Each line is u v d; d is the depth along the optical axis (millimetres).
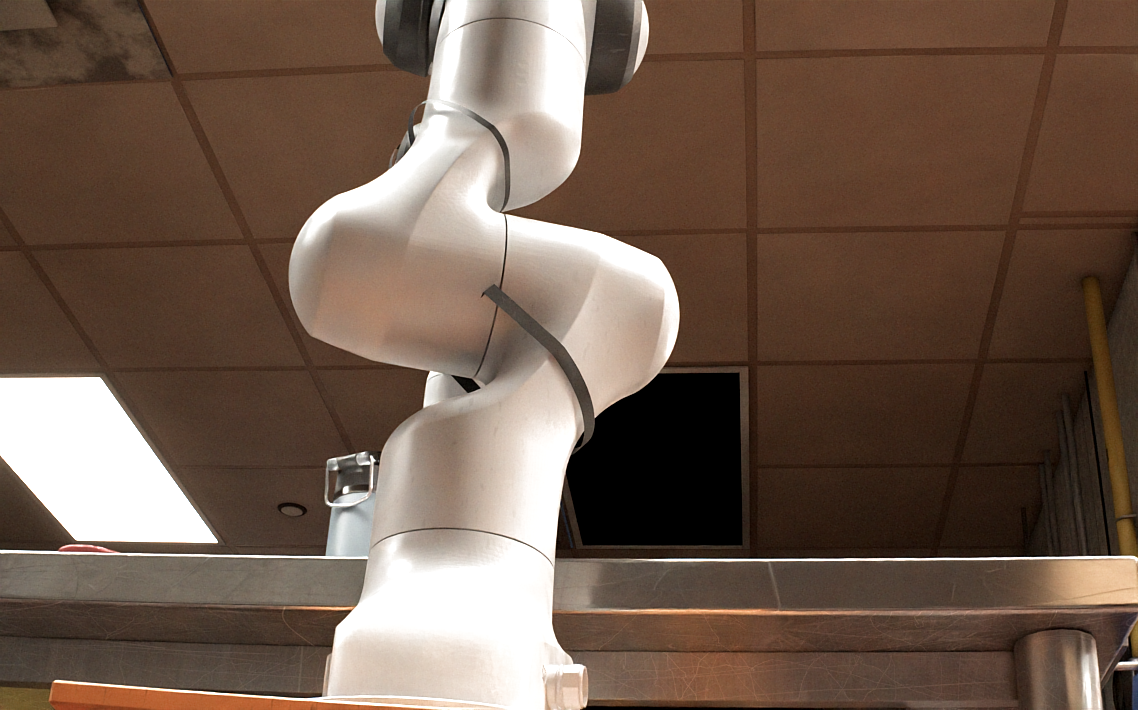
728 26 3006
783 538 5058
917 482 4661
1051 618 956
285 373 4284
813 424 4379
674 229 3606
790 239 3612
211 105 3293
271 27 3072
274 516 5120
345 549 1373
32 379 4388
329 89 3231
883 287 3763
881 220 3527
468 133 996
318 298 941
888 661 1013
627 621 990
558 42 1059
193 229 3701
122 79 3225
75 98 3290
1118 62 3019
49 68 3204
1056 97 3124
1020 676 975
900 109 3189
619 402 4319
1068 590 952
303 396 4393
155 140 3407
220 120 3336
